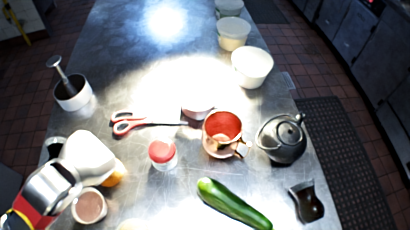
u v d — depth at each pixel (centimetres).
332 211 44.9
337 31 195.1
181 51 73.9
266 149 46.8
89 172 27.6
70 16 256.4
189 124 57.4
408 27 114.7
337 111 175.4
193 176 49.6
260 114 59.9
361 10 156.5
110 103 60.5
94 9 92.6
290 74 197.8
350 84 195.6
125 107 59.9
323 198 46.8
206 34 80.0
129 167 50.1
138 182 48.2
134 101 61.2
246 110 60.5
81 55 72.7
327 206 45.6
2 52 216.7
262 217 41.3
